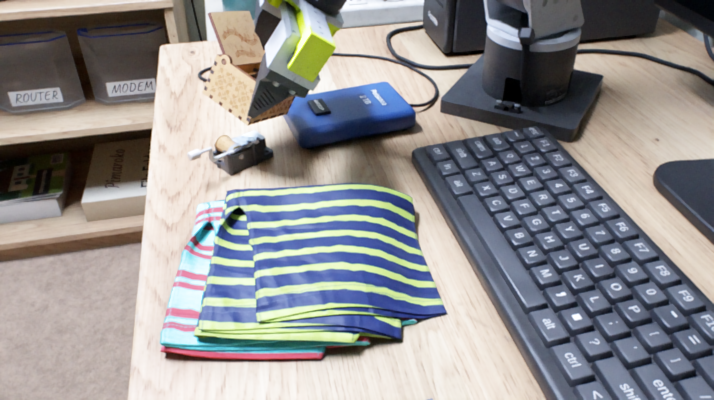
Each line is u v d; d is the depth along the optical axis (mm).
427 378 399
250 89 528
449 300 454
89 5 1289
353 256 451
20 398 1284
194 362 411
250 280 431
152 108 1523
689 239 507
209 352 410
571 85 699
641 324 409
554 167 554
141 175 1705
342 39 853
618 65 778
